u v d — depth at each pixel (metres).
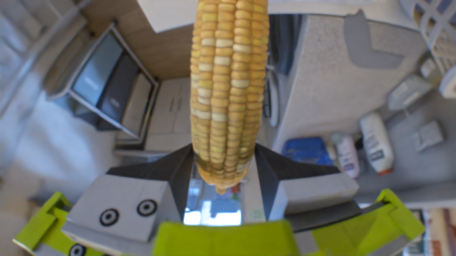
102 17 0.887
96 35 1.020
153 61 1.410
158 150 1.272
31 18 0.411
